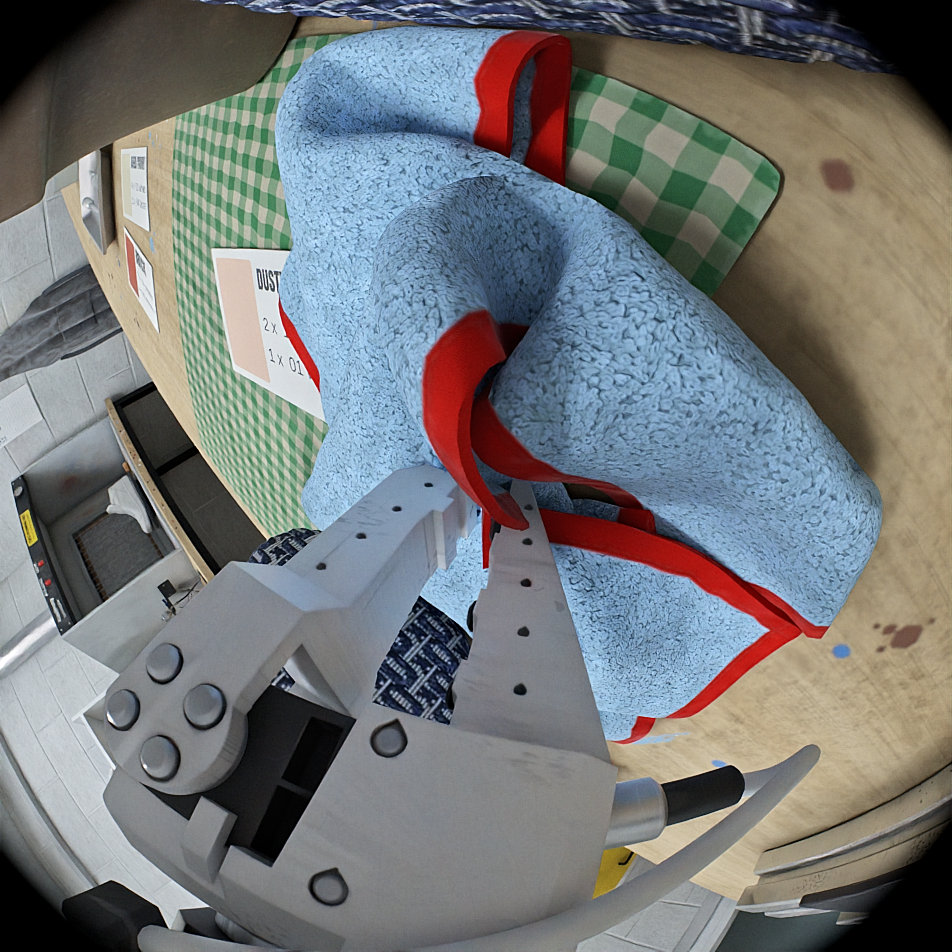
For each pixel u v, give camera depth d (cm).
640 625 8.7
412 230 5.5
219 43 5.5
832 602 5.6
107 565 143.4
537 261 6.7
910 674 5.7
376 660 7.8
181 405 32.2
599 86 5.0
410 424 9.6
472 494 6.1
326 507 12.9
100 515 153.8
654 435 5.5
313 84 5.7
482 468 8.2
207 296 18.2
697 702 10.0
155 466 196.1
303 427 17.7
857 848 6.5
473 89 5.2
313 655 5.7
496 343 5.2
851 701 7.3
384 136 6.0
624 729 12.3
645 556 8.6
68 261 90.1
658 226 6.0
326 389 12.7
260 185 11.6
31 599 127.6
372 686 7.9
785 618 7.5
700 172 5.0
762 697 9.5
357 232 7.7
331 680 6.3
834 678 7.5
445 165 6.1
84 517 149.3
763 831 12.3
